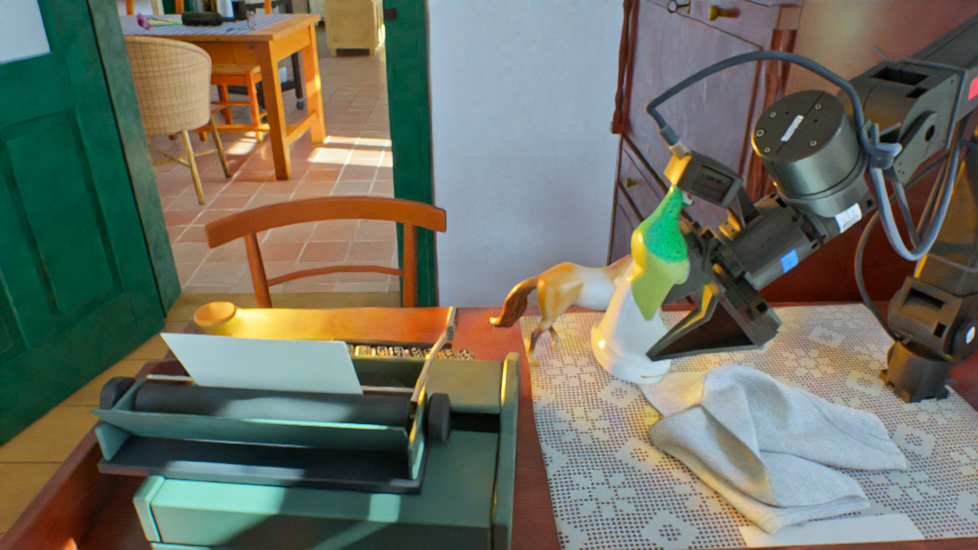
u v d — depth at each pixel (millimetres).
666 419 687
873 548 318
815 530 590
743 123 1063
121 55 2075
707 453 641
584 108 2046
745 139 1062
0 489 1632
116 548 571
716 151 1182
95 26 1904
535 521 604
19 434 1814
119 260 2060
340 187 3555
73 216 1883
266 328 891
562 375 801
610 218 2220
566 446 692
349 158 3999
